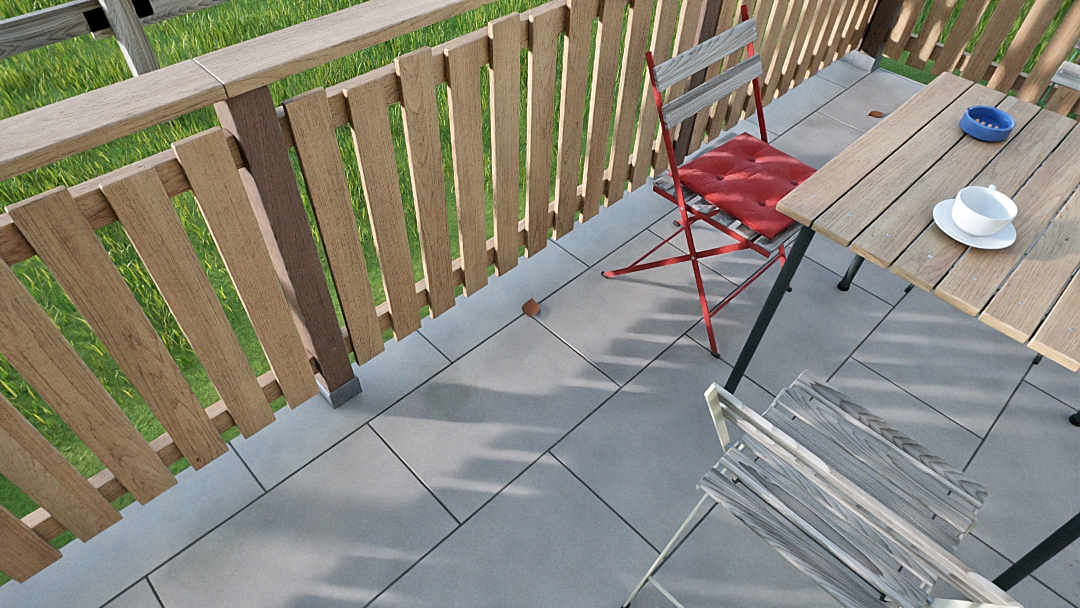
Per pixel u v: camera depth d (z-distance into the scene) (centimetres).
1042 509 166.6
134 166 112.0
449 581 150.5
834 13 276.1
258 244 133.9
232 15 348.6
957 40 288.0
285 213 133.9
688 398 186.8
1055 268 118.6
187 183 117.9
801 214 127.2
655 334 202.7
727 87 176.4
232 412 155.0
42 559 139.2
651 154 234.6
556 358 195.3
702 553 156.5
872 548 158.5
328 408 181.3
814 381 136.0
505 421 180.0
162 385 136.3
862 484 120.3
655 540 158.4
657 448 175.5
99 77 300.4
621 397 186.4
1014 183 135.9
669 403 185.5
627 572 153.0
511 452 173.5
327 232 145.2
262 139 121.2
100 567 150.5
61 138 96.7
